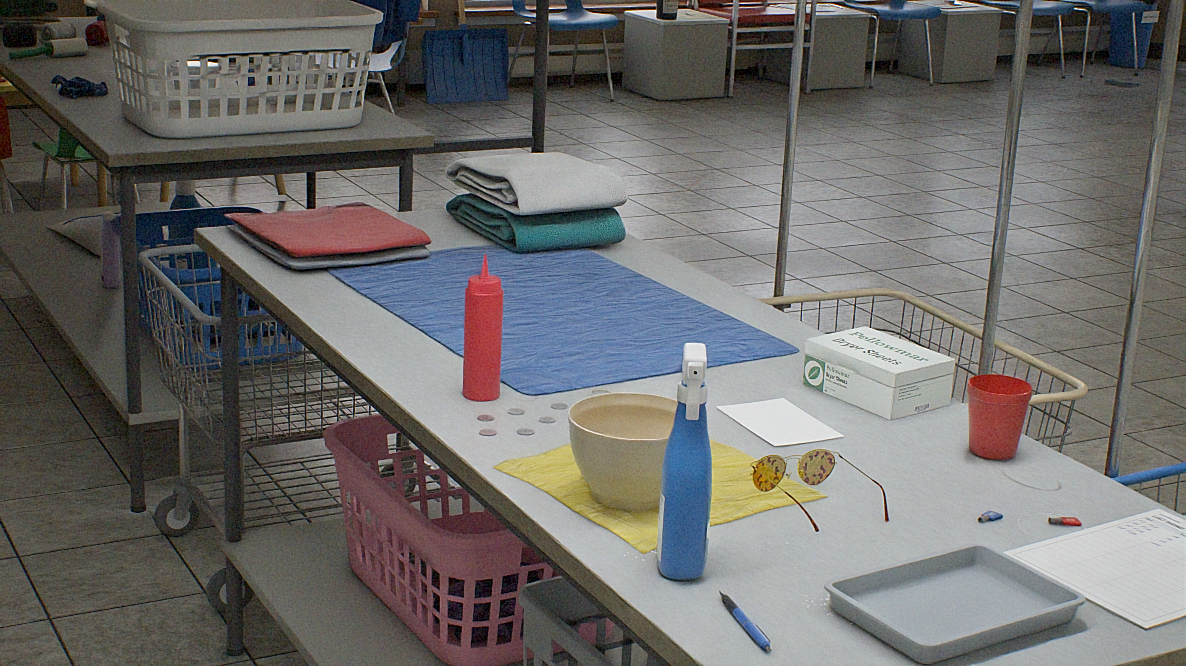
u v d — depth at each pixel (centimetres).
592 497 222.8
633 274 318.3
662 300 303.6
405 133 426.4
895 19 1012.9
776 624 192.4
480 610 313.6
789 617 194.1
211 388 433.9
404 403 251.9
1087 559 210.9
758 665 183.6
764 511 221.2
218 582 372.4
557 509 219.0
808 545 212.2
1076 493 231.2
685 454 198.3
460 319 288.6
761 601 197.5
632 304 300.6
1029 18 299.4
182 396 401.4
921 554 211.2
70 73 481.5
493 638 304.5
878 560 209.1
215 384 436.6
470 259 322.5
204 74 405.1
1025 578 201.8
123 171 398.4
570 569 207.8
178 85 461.5
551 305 298.0
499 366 254.1
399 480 349.0
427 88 918.0
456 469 235.1
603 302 301.0
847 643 189.0
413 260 320.3
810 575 204.4
